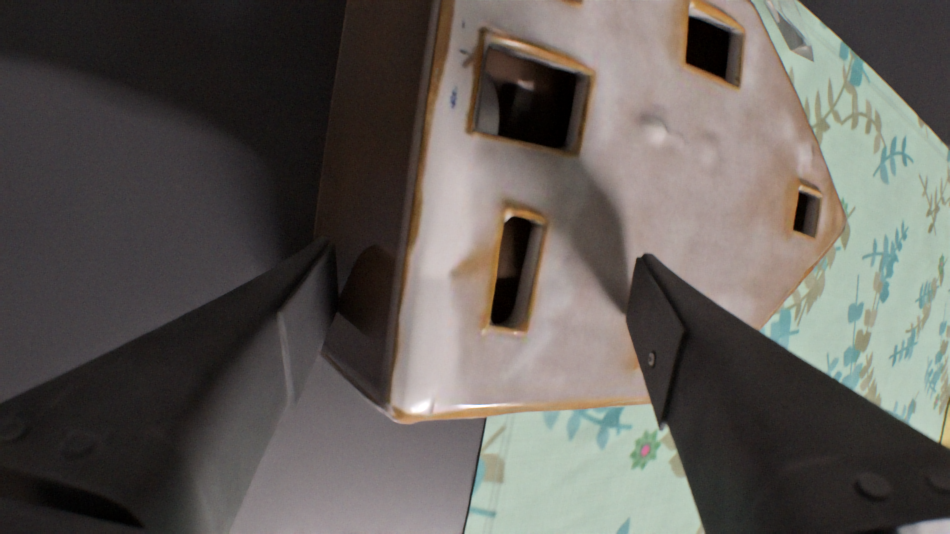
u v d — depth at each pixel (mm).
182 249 153
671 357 105
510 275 200
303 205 169
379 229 126
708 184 152
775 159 168
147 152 144
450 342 118
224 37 150
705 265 157
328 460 184
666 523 284
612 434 250
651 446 266
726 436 80
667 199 145
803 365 87
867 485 60
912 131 391
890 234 386
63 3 126
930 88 410
